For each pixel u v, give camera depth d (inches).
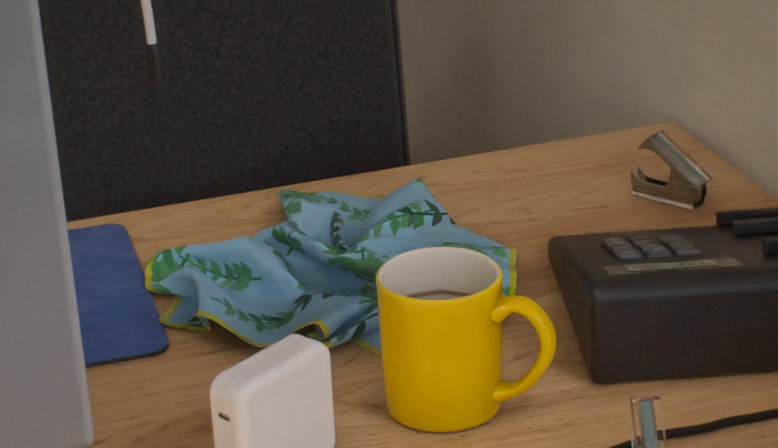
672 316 46.73
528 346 49.64
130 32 65.57
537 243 55.59
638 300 46.48
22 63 35.58
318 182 60.66
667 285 46.52
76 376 38.53
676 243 50.60
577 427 45.67
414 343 44.60
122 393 48.26
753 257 48.42
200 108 67.78
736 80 60.22
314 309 50.74
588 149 62.25
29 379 38.22
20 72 35.63
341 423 46.35
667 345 47.06
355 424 46.28
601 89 71.27
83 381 38.68
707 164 60.61
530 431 45.60
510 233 56.33
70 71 64.96
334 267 52.33
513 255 52.76
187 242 56.77
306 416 43.68
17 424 38.53
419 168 61.37
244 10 67.24
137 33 65.71
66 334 38.09
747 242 50.88
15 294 37.39
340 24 69.16
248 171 69.21
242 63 68.05
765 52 57.99
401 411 45.79
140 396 48.07
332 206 57.26
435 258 46.78
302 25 68.42
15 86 35.71
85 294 53.39
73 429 38.99
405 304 44.24
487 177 60.42
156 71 43.41
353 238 56.05
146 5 42.86
